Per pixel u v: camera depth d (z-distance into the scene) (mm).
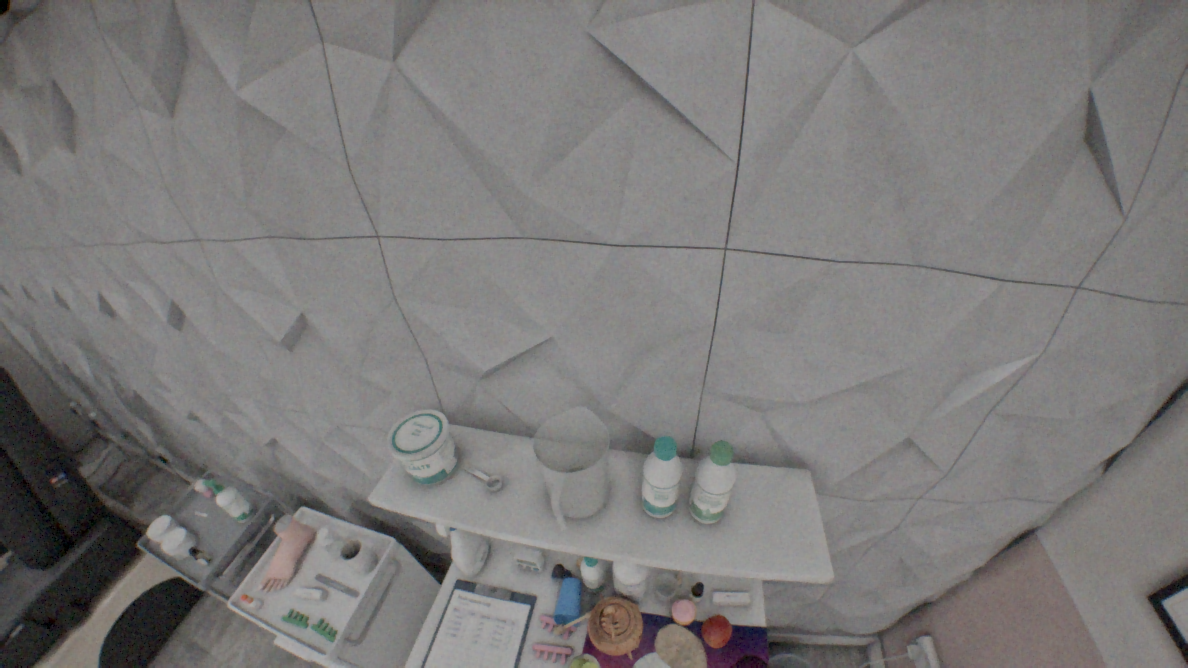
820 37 314
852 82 330
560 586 873
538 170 414
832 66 325
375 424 819
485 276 526
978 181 332
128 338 962
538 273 519
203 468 1636
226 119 429
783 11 308
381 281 576
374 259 557
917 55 298
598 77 356
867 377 502
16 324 1354
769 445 661
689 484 622
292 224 531
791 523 552
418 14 349
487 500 597
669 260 475
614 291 513
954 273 414
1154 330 370
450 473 633
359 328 659
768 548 521
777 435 637
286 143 463
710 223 440
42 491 808
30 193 642
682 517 571
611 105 380
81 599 870
